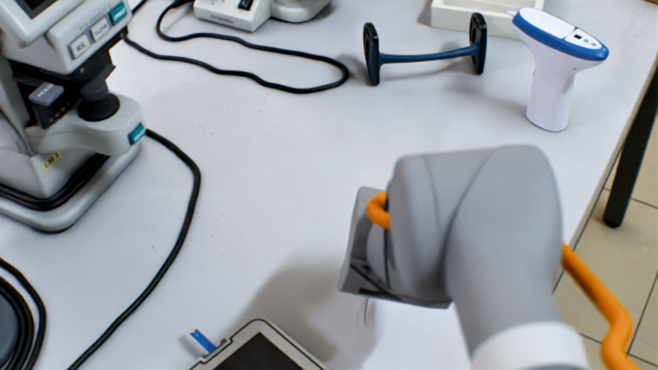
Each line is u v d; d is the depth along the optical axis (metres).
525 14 0.816
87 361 0.669
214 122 0.910
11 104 0.693
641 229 1.751
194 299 0.717
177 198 0.818
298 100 0.933
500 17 0.994
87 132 0.719
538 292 0.278
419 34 1.028
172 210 0.805
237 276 0.736
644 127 1.527
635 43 0.998
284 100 0.934
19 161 0.754
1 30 0.634
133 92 0.963
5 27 0.579
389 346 0.670
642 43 0.998
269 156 0.860
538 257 0.296
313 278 0.730
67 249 0.770
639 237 1.733
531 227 0.304
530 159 0.324
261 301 0.713
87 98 0.706
